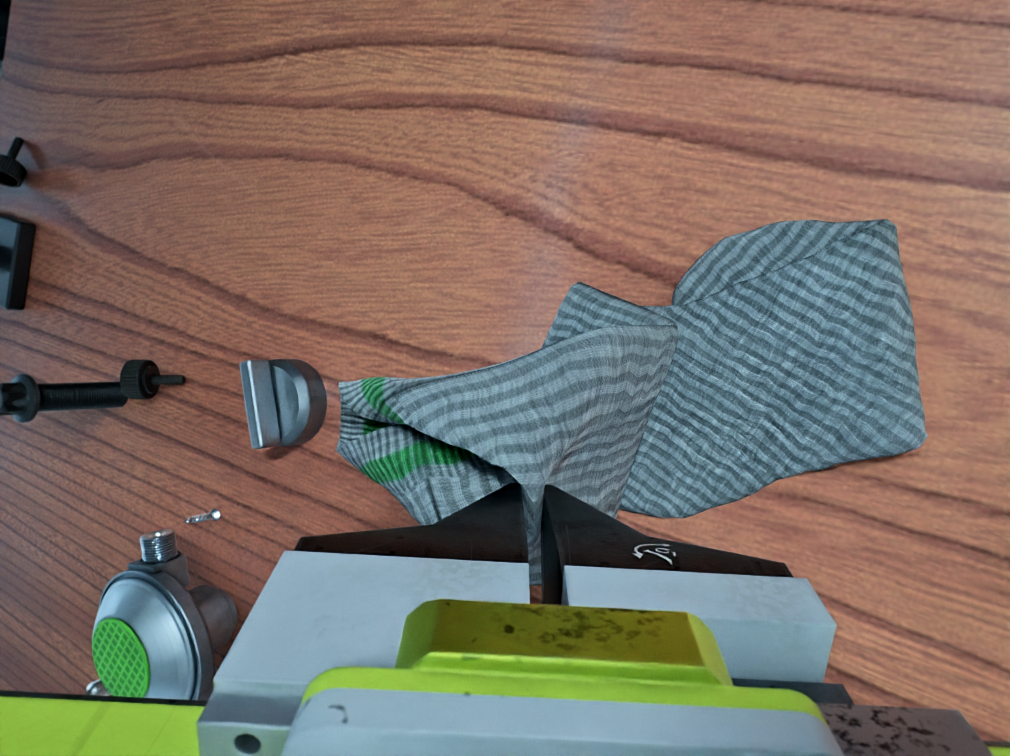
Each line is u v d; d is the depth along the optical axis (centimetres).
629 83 29.0
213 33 40.3
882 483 25.0
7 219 48.4
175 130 42.0
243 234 39.5
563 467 17.5
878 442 23.7
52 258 48.0
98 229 45.6
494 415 16.4
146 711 9.3
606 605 10.2
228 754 8.1
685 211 28.0
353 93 35.7
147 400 43.6
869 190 25.0
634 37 28.9
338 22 36.0
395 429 18.7
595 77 29.7
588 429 17.4
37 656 49.7
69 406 41.6
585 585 10.6
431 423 16.9
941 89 23.9
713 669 7.5
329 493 36.9
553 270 30.7
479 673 7.3
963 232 23.7
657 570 11.0
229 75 39.8
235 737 8.0
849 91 25.2
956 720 8.7
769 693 7.3
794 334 24.8
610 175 29.4
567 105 30.3
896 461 24.8
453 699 7.0
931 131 24.1
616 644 7.6
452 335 33.2
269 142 38.4
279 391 36.2
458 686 7.1
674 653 7.5
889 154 24.7
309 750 6.7
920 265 24.3
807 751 6.6
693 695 7.2
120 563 45.2
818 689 10.2
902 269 23.6
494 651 7.4
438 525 13.0
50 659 49.0
